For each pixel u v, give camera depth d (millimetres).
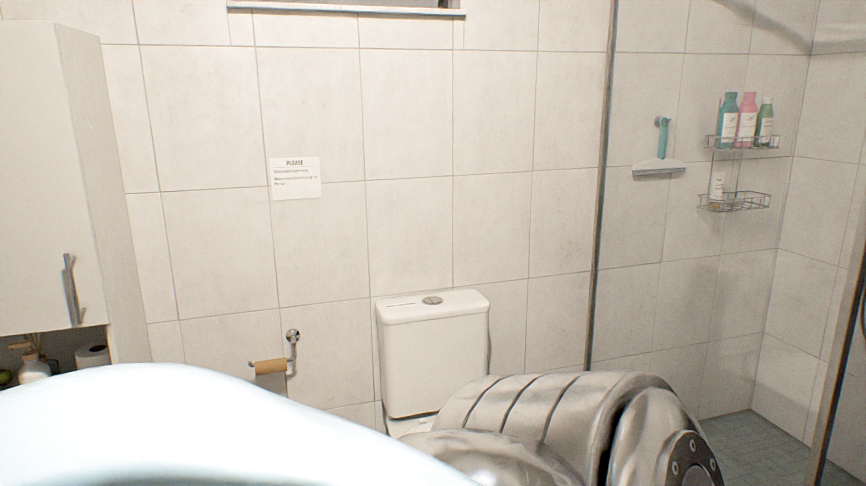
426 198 1772
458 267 1872
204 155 1535
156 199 1526
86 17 1370
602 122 1890
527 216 1905
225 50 1485
